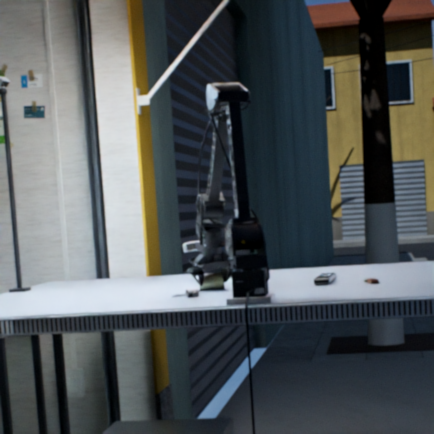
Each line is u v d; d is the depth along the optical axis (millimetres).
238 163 2449
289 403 5457
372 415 5018
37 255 3945
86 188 3882
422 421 4812
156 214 3987
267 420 5058
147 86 3935
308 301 2368
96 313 2437
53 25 3830
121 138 3767
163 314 2387
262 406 5422
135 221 3795
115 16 3718
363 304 2318
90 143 3835
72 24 3818
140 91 3811
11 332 2447
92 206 3821
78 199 3893
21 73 3872
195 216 5408
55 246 3929
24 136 3898
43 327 2434
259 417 5142
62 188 3892
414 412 5025
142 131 3812
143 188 3784
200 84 5804
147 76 3943
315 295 2512
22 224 3940
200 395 5304
